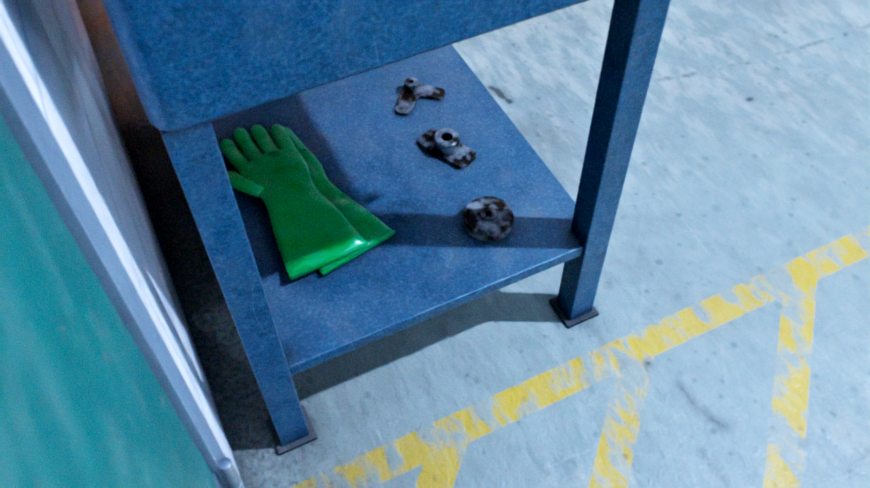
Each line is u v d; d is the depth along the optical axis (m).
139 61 0.583
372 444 1.116
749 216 1.360
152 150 1.470
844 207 1.371
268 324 0.889
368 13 0.639
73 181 0.514
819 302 1.253
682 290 1.269
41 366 0.292
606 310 1.248
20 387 0.257
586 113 1.519
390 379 1.178
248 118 1.252
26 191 0.390
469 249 1.090
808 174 1.418
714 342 1.211
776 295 1.262
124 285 0.571
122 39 0.570
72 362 0.346
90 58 1.407
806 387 1.163
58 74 0.735
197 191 0.701
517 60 1.615
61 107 0.655
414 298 1.042
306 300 1.042
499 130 1.230
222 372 1.187
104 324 0.469
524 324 1.233
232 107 0.646
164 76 0.597
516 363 1.192
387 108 1.263
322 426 1.133
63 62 0.836
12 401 0.243
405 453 1.107
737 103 1.531
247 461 1.103
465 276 1.063
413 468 1.094
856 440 1.113
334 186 1.154
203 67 0.607
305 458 1.104
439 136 1.184
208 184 0.701
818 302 1.253
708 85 1.563
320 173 1.168
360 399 1.158
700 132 1.485
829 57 1.611
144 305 0.655
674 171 1.425
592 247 1.093
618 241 1.330
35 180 0.426
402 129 1.234
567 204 1.138
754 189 1.398
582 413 1.142
